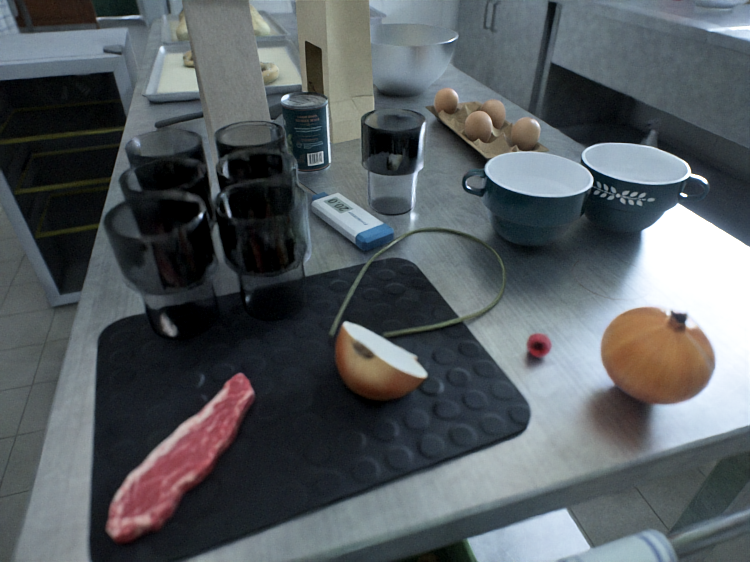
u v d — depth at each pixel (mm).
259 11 1777
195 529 325
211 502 340
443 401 409
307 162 743
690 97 1790
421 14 3243
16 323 1838
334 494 345
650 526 1247
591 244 605
